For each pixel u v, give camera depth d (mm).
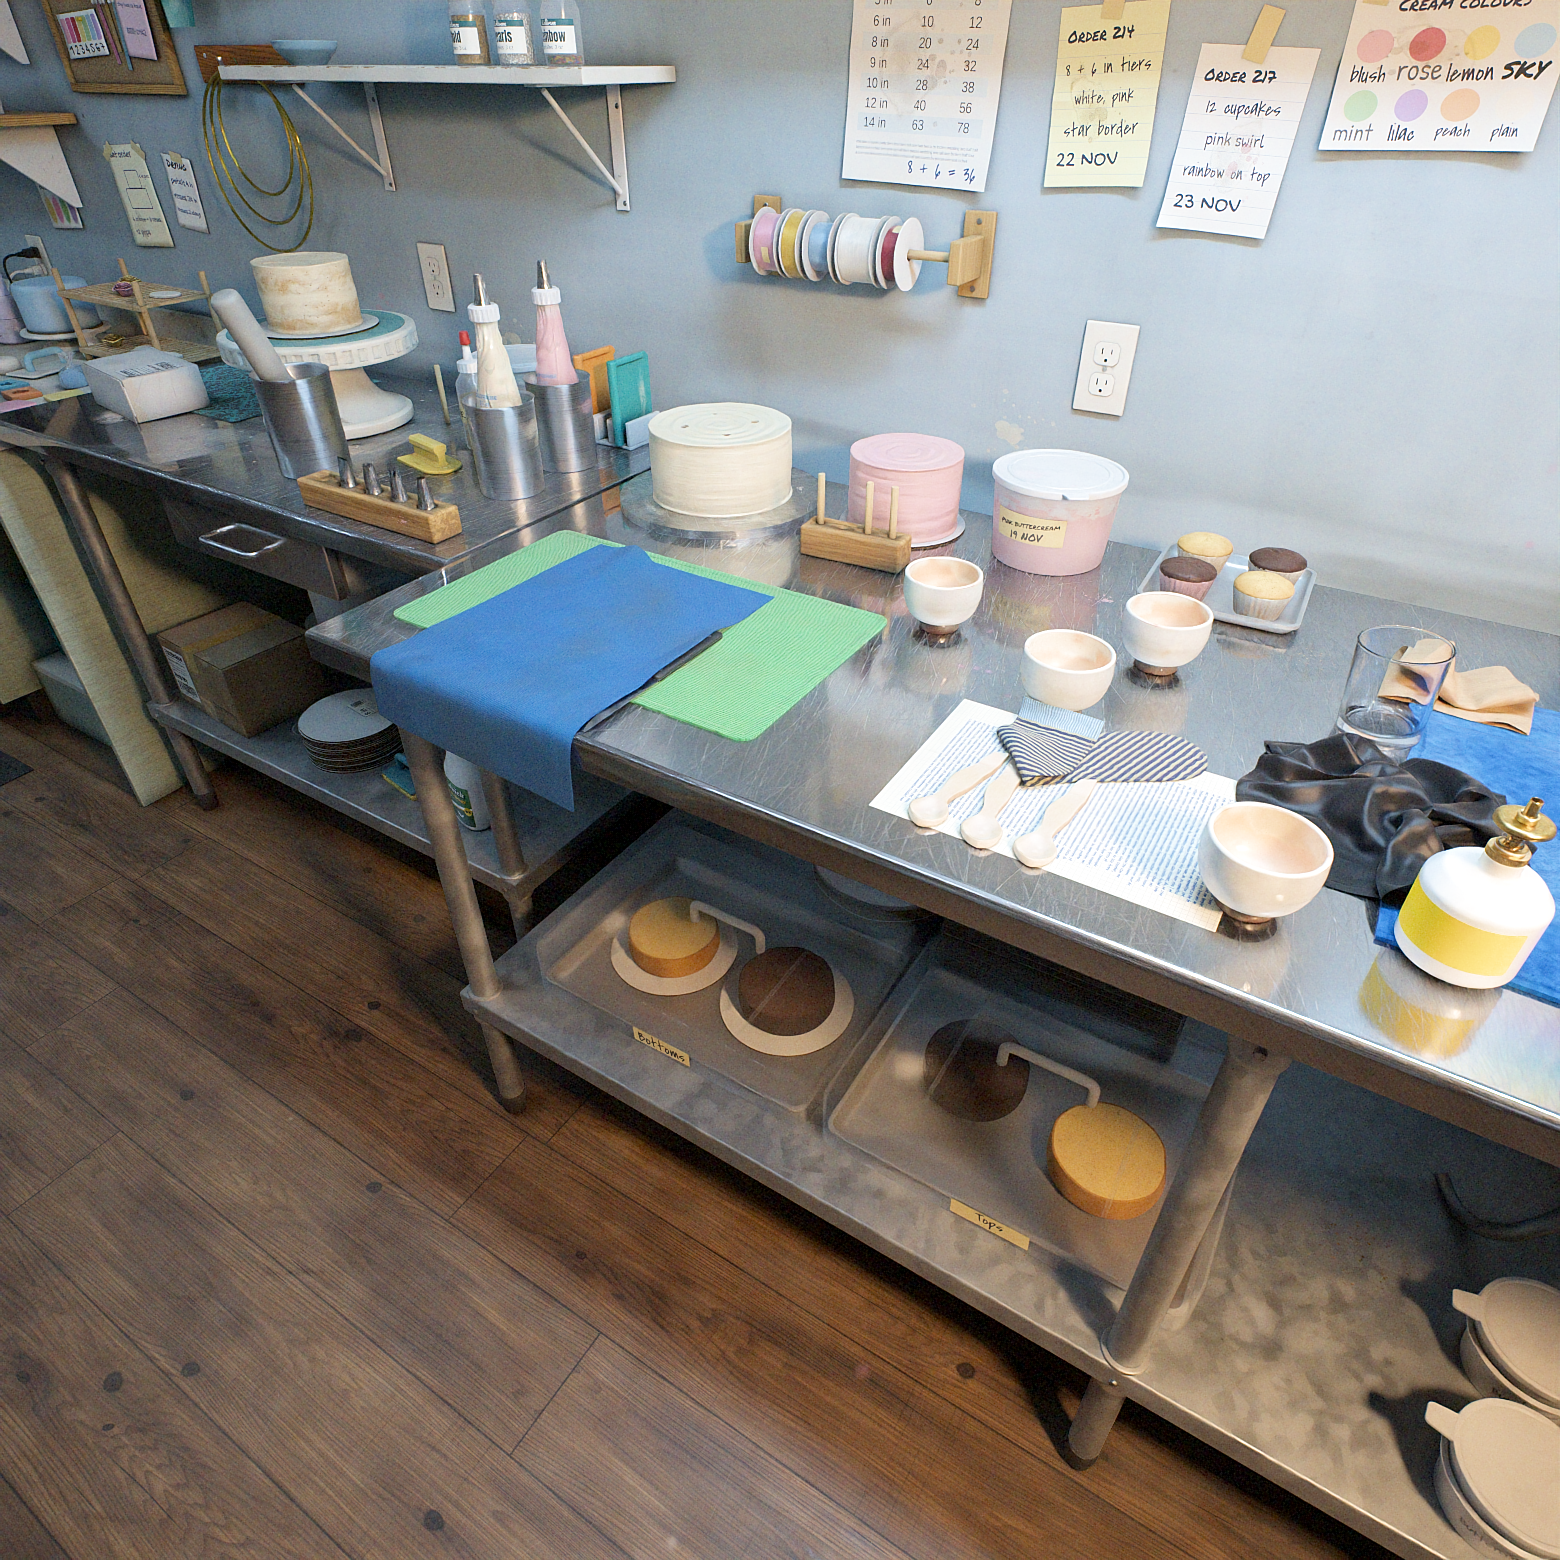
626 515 1415
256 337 1410
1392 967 716
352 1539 1200
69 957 1977
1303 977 709
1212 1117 825
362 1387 1338
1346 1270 1164
